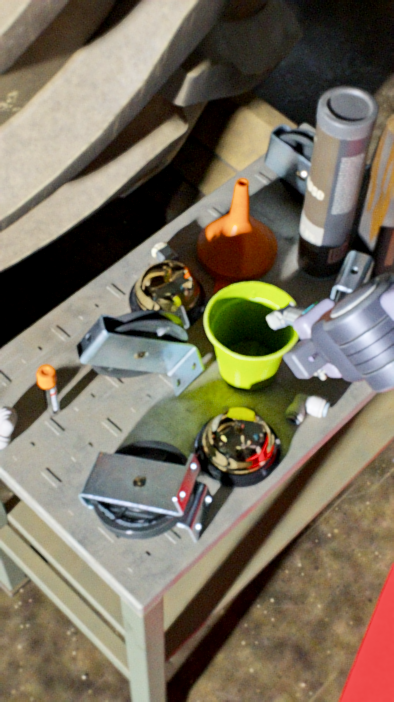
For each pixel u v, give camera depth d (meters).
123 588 0.934
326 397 1.052
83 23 0.997
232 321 1.053
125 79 1.036
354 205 1.048
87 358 0.997
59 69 1.029
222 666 1.394
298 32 1.465
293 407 1.024
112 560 0.949
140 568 0.945
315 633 1.422
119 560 0.949
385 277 0.654
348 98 0.964
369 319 0.639
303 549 1.491
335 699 1.372
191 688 1.376
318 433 1.028
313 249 1.096
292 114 1.996
